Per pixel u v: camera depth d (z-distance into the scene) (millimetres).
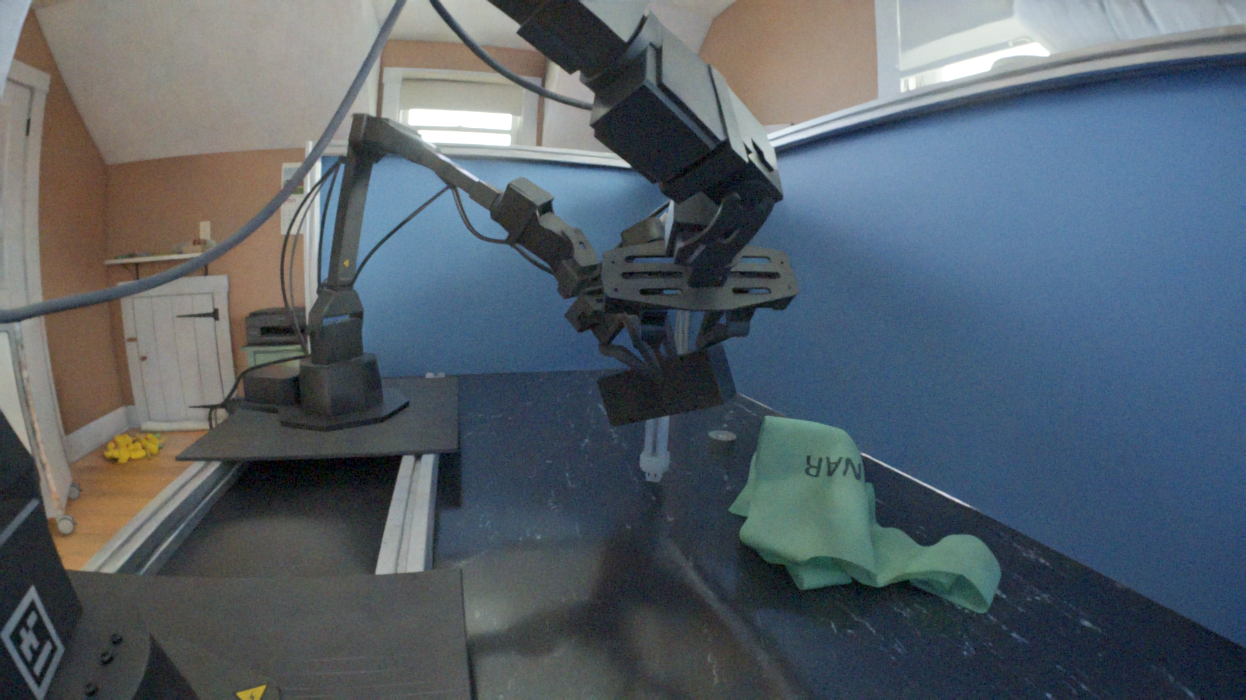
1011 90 400
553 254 560
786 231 857
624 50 169
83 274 1675
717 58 2118
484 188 546
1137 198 296
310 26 1662
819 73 1483
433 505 470
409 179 970
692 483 591
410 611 271
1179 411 269
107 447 1662
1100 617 273
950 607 331
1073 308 378
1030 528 421
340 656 222
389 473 564
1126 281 319
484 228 1055
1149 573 280
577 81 2341
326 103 2052
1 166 963
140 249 1964
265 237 2268
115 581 218
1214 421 235
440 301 1056
